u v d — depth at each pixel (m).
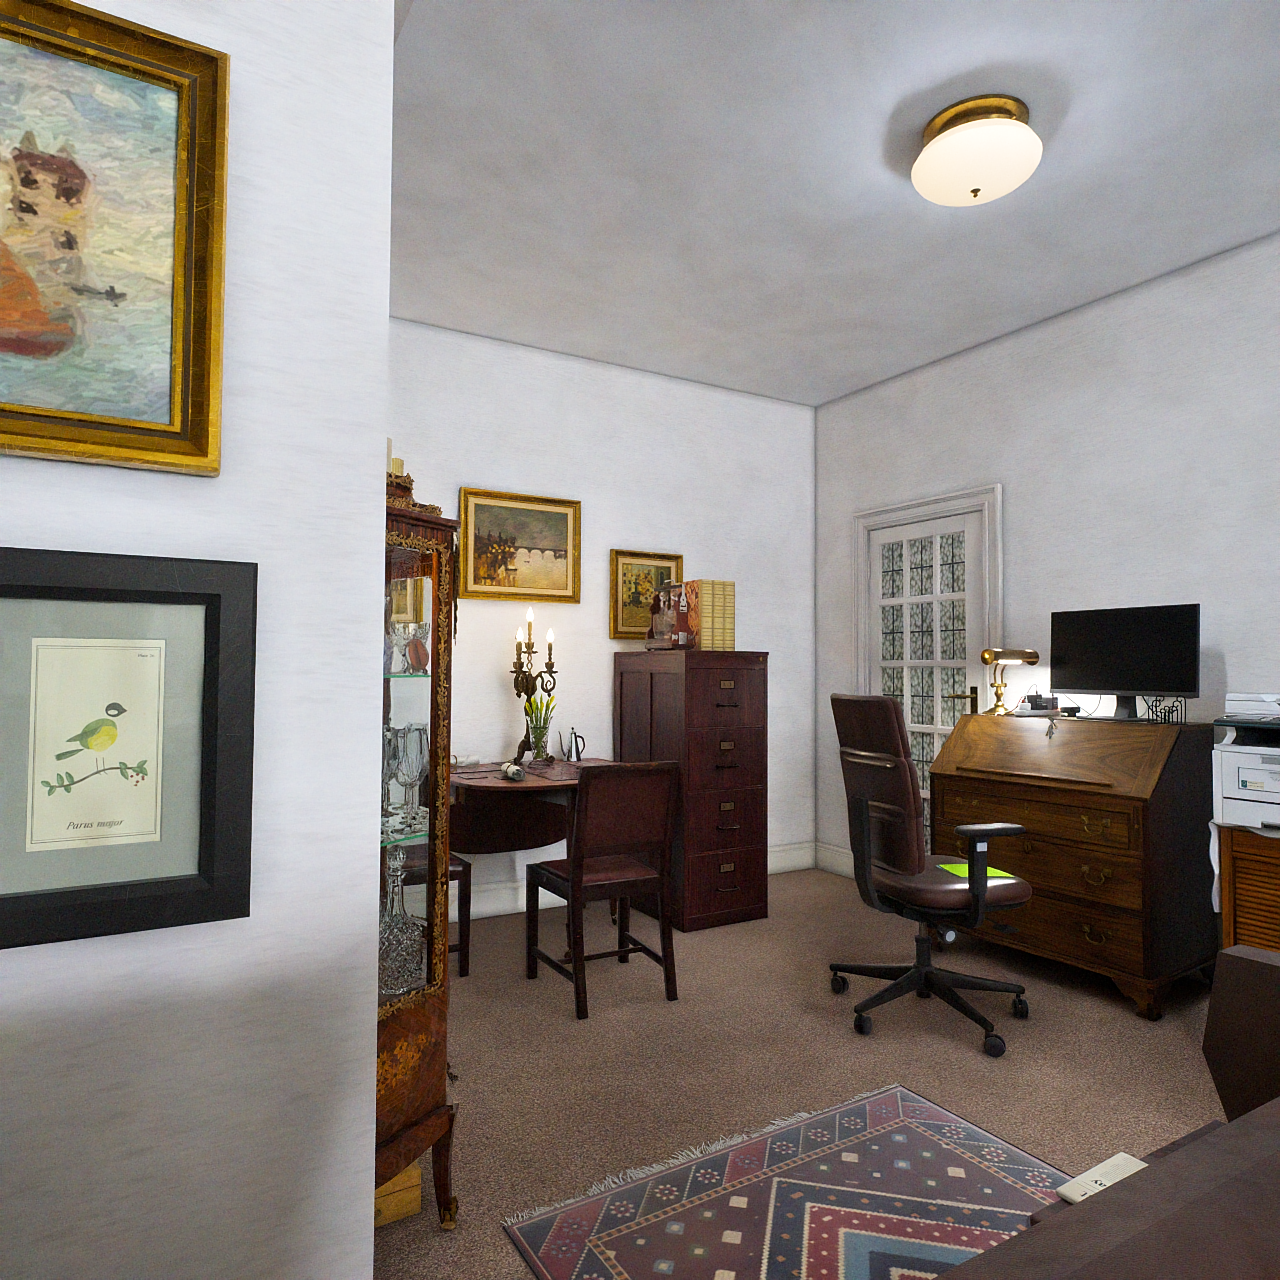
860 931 4.004
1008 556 4.192
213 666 0.943
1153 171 2.839
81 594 0.883
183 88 0.952
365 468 1.076
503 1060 2.668
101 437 0.902
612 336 4.277
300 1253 1.012
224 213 0.961
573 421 4.542
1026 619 4.100
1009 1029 2.920
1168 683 3.325
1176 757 3.164
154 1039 0.942
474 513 4.220
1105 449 3.784
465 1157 2.138
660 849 3.213
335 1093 1.037
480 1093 2.460
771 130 2.635
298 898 1.021
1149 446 3.620
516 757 4.056
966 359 4.433
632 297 3.826
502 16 2.180
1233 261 3.358
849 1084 2.526
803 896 4.616
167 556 0.961
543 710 4.406
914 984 3.006
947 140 2.480
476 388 4.269
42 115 0.897
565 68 2.368
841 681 5.159
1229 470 3.352
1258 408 3.271
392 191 2.985
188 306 0.952
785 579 5.260
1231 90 2.441
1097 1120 2.332
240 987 0.987
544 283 3.692
